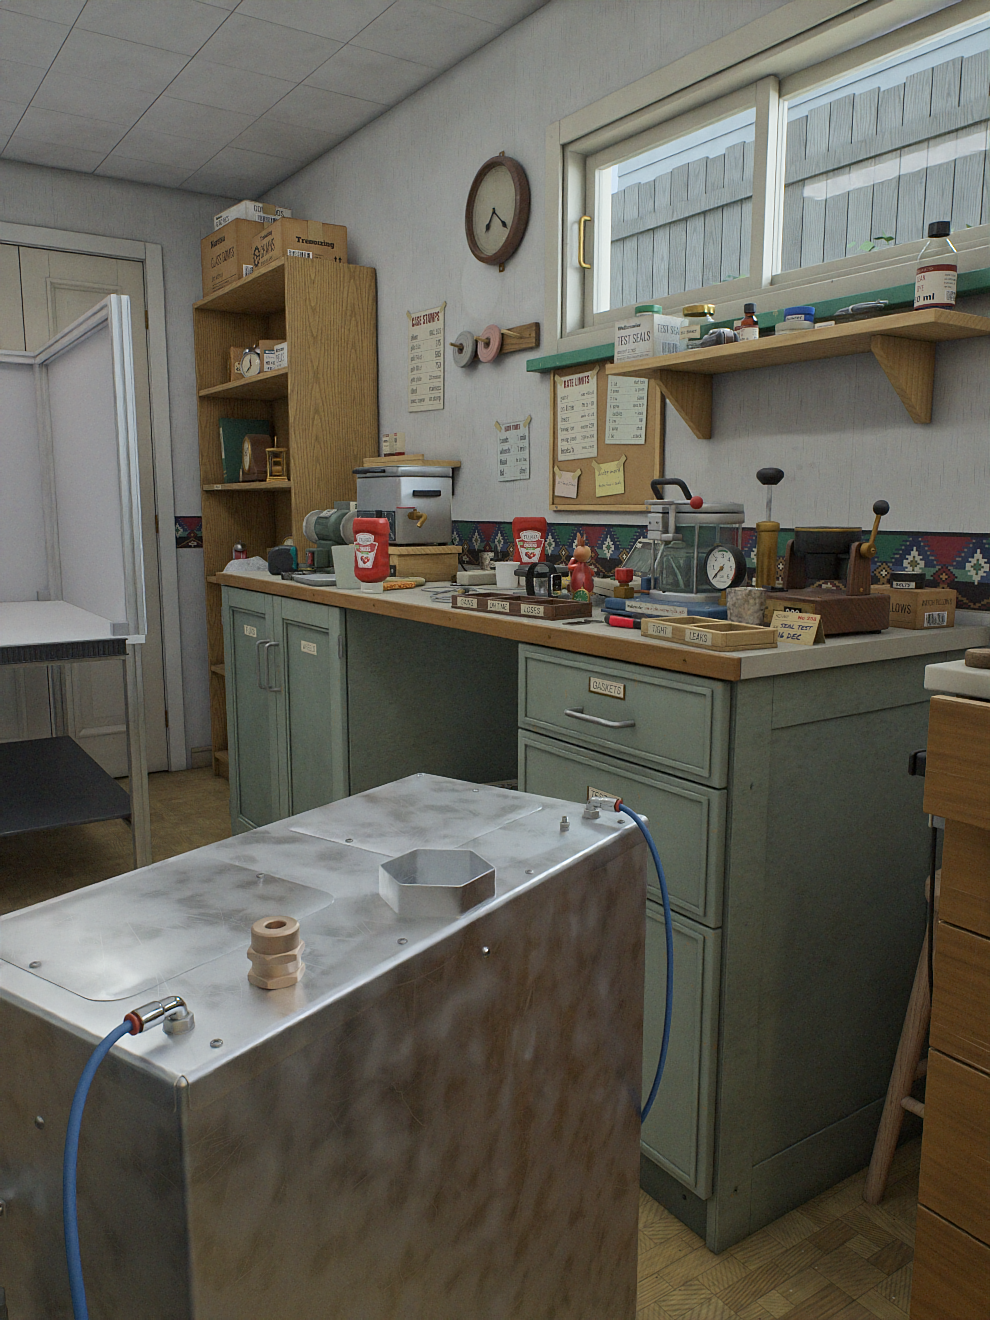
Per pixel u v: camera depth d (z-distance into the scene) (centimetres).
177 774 404.7
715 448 208.4
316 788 249.2
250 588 270.3
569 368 243.7
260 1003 49.4
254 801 286.8
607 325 233.2
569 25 234.6
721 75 199.3
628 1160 81.7
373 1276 55.0
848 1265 143.5
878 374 175.7
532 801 82.9
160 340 384.6
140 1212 45.8
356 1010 51.7
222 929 57.8
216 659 396.7
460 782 88.8
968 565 165.1
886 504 147.6
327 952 55.0
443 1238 60.4
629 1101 80.9
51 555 360.8
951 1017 102.7
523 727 171.0
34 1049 49.5
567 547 251.9
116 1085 45.6
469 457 285.3
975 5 165.1
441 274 289.2
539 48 244.3
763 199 199.8
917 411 165.7
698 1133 143.5
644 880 79.5
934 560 170.0
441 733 246.6
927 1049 170.9
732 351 179.1
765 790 138.4
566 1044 71.1
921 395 165.7
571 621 169.2
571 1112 72.7
